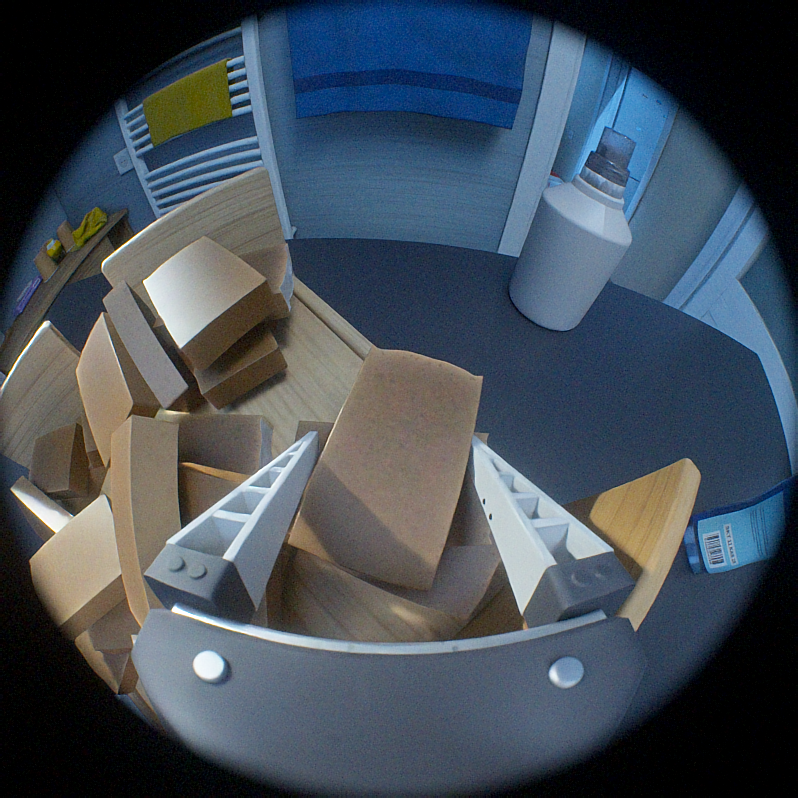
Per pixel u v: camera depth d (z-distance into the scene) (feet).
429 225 2.609
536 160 1.758
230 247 0.720
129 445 0.262
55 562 0.220
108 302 0.407
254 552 0.205
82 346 0.930
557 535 0.225
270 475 0.311
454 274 1.098
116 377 0.401
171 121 1.151
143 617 0.222
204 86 0.966
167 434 0.315
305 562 0.501
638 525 0.272
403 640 0.436
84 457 0.460
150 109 0.936
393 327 0.958
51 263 1.453
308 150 1.904
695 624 0.440
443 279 1.081
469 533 0.408
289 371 0.696
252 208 0.677
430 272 1.098
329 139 1.818
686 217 2.623
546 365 0.912
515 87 1.074
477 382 0.444
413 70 1.079
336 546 0.331
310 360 0.711
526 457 0.767
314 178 2.174
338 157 1.985
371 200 2.398
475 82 1.109
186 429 0.540
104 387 0.406
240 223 0.686
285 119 1.594
